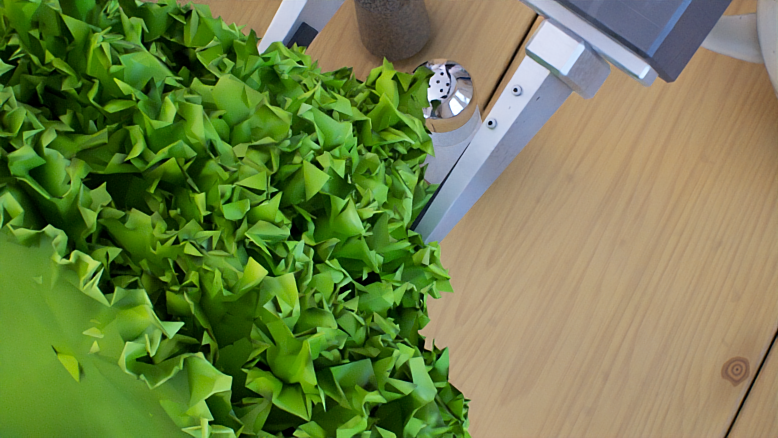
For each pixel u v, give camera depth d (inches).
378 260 21.45
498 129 22.88
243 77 21.07
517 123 22.95
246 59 20.90
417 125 23.12
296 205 20.04
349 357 19.42
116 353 17.58
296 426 18.25
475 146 22.97
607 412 38.87
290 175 19.88
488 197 40.80
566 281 39.96
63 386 18.86
